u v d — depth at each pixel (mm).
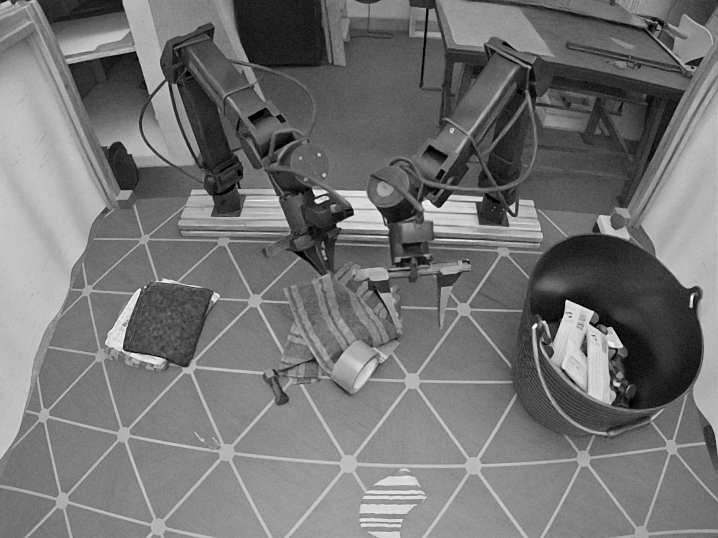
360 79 2840
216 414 758
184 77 712
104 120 2544
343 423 752
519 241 974
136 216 1058
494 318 875
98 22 1996
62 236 908
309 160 621
